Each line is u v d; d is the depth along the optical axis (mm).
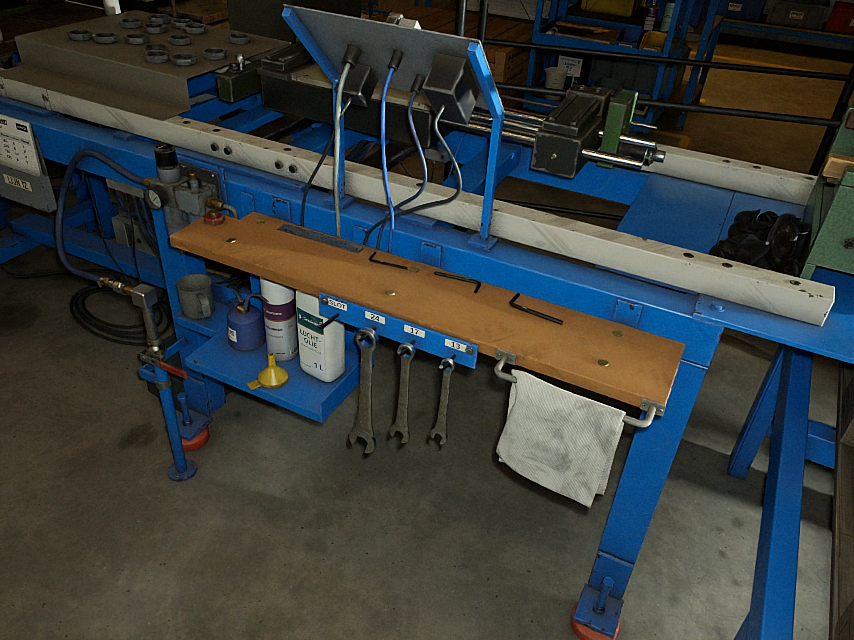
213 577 1567
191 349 1775
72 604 1501
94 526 1661
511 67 3632
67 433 1898
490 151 1152
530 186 3353
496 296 1163
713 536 1731
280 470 1828
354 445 1914
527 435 1029
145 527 1666
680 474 1892
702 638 1512
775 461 1260
